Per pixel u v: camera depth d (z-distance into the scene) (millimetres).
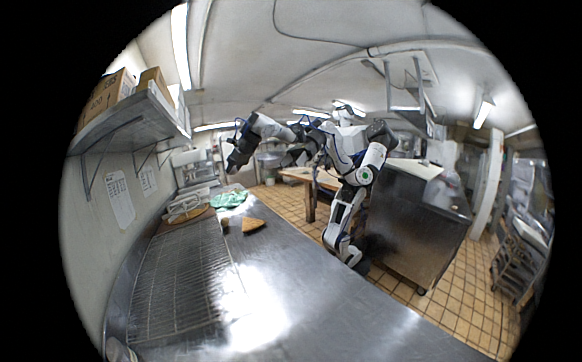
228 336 215
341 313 274
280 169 4711
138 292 231
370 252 1392
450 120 1491
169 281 314
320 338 225
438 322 715
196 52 364
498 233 1436
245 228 572
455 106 911
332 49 643
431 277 867
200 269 383
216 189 1312
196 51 353
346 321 255
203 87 933
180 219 676
